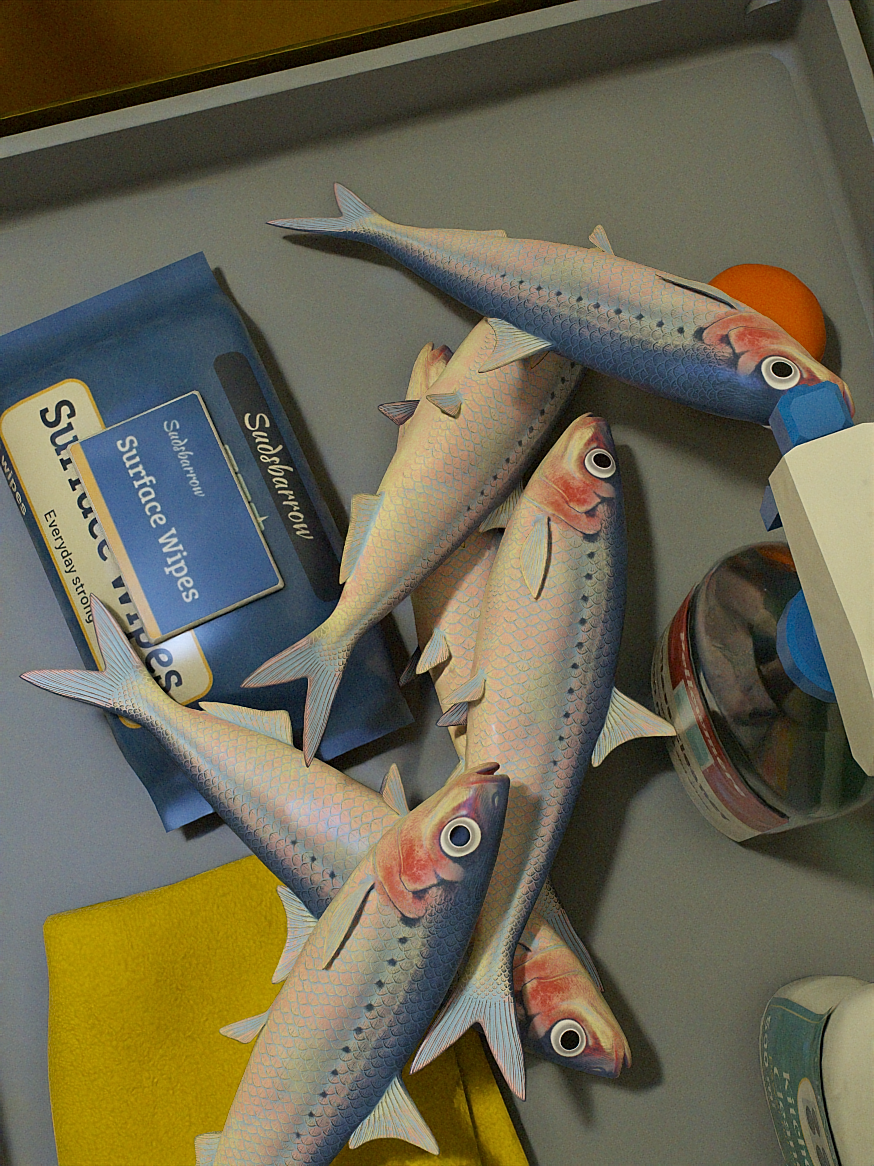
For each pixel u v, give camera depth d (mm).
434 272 695
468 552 695
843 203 754
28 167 719
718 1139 687
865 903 703
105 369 699
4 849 708
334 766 713
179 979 669
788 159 760
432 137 762
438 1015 625
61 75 1212
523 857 641
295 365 744
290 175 760
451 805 611
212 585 679
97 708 718
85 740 716
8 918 703
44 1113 689
